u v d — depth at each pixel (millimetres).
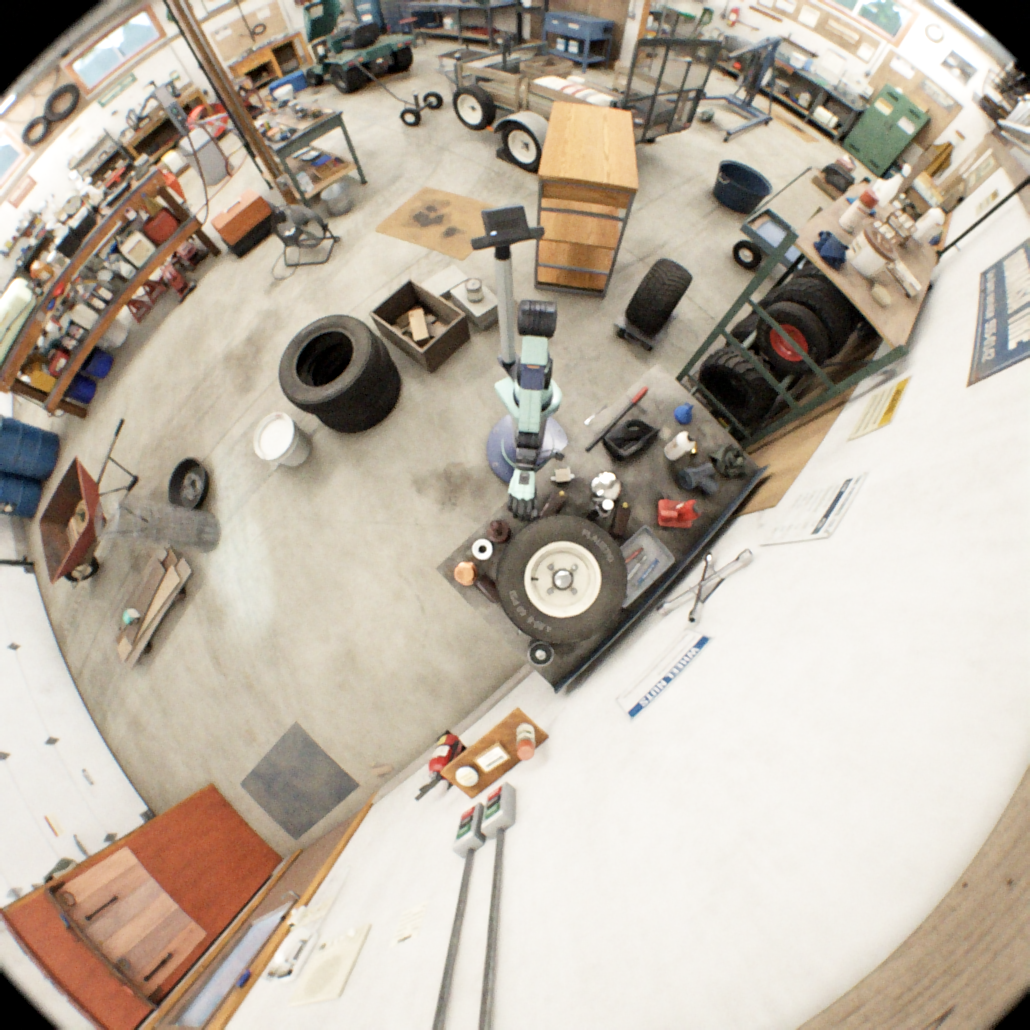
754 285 1096
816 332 1116
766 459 1563
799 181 2653
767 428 1634
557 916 413
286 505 2246
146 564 2195
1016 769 112
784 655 573
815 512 842
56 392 1812
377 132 2641
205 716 2096
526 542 1166
